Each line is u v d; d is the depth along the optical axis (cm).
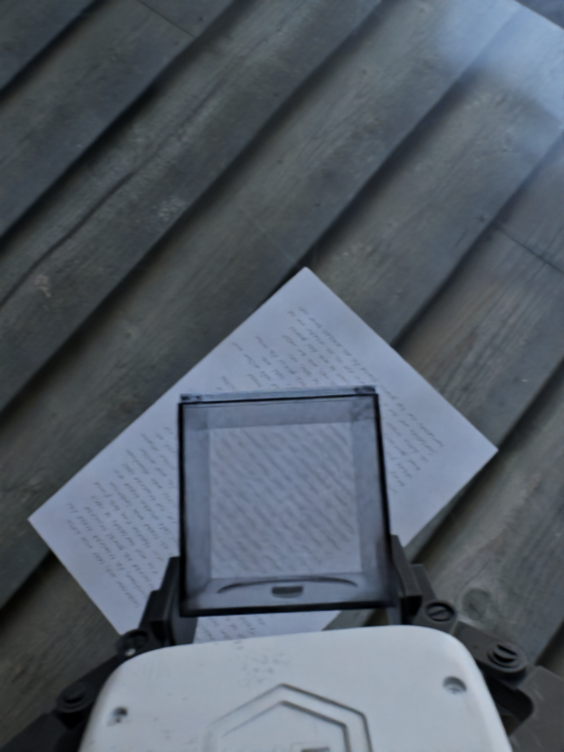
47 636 40.7
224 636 40.1
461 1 51.6
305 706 13.0
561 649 39.0
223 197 48.1
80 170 49.3
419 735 12.0
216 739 12.4
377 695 13.1
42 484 43.2
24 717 39.5
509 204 46.8
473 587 40.2
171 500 42.5
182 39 52.0
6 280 47.2
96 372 45.1
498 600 39.9
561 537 40.7
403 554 20.5
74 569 41.6
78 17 53.1
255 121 49.6
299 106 49.8
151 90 50.9
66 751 15.8
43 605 41.2
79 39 52.5
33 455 43.8
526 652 39.0
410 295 45.3
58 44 52.5
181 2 53.0
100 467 43.3
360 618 40.0
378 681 13.5
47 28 53.0
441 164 47.9
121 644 18.0
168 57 51.6
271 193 48.0
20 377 45.2
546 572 40.2
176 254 47.1
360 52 50.8
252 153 48.9
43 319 46.3
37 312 46.5
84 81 51.4
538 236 46.0
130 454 43.4
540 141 48.0
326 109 49.6
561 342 43.9
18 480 43.4
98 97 51.0
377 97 49.6
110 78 51.4
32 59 52.3
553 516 41.0
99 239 47.7
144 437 43.7
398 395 43.5
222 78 50.8
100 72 51.6
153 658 15.1
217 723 12.9
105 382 44.8
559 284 45.0
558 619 39.4
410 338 44.5
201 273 46.6
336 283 45.9
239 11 52.4
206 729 12.8
